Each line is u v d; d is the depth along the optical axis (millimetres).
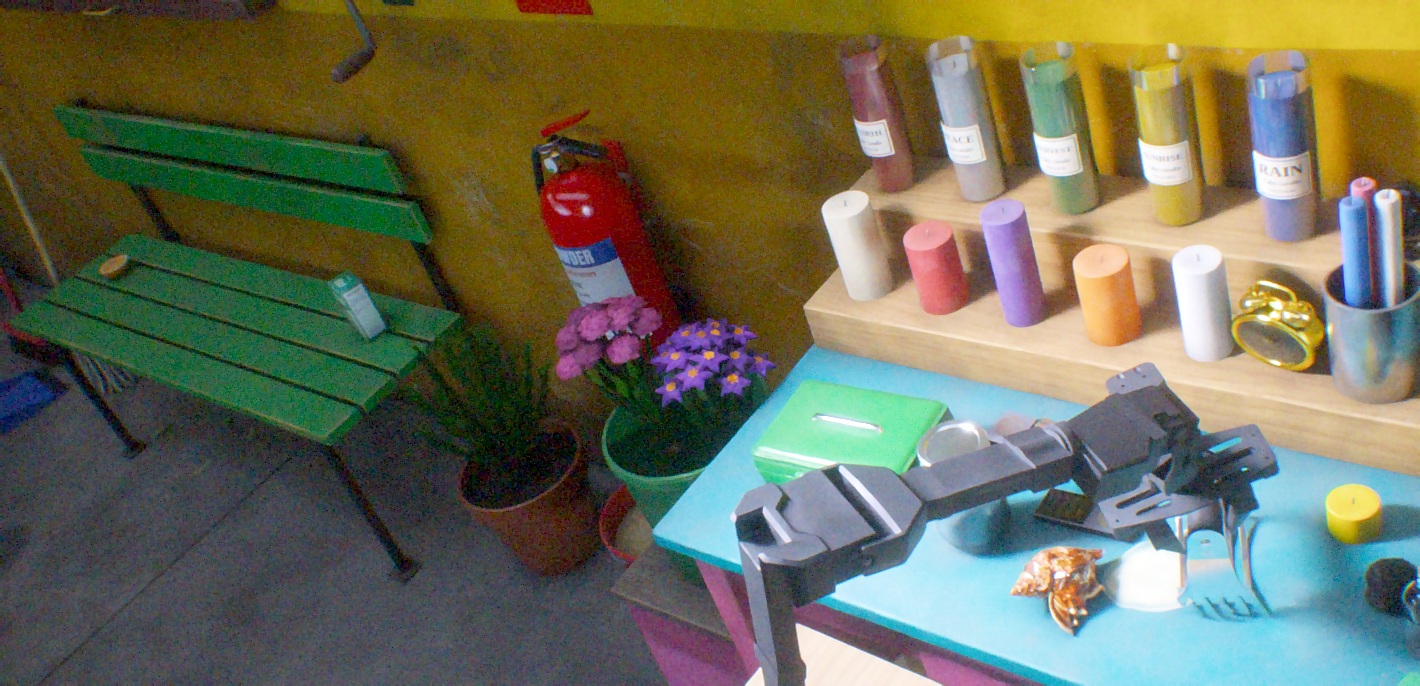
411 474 3236
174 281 3380
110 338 3246
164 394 3891
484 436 2650
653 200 2286
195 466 3551
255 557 3172
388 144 2691
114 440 3779
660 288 2296
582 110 2242
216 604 3082
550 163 2158
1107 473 1065
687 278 2375
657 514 1905
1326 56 1419
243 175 3081
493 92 2360
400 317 2906
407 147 2655
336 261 3185
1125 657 1314
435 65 2413
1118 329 1537
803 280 2185
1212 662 1281
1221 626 1308
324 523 3192
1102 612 1363
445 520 3064
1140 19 1521
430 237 2749
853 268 1733
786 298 2243
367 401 2700
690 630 2013
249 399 2835
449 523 3051
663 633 2080
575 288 2279
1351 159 1478
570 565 2796
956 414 1651
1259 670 1260
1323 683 1230
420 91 2497
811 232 2096
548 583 2803
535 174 2242
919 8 1694
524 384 2579
